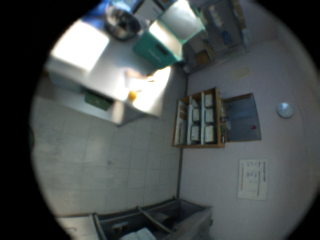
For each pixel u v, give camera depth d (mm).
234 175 1407
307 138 823
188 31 593
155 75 683
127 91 513
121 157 1204
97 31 328
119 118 1034
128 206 1141
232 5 852
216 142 1758
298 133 935
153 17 1052
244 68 1697
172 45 684
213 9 966
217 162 1647
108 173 1033
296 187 788
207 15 1205
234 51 1936
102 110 882
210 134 1604
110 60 422
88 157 877
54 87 495
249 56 1661
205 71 2372
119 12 363
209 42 1870
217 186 1520
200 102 2221
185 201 1674
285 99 1128
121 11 363
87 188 800
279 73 1222
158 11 961
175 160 2060
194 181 1809
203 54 1964
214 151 1737
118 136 1204
